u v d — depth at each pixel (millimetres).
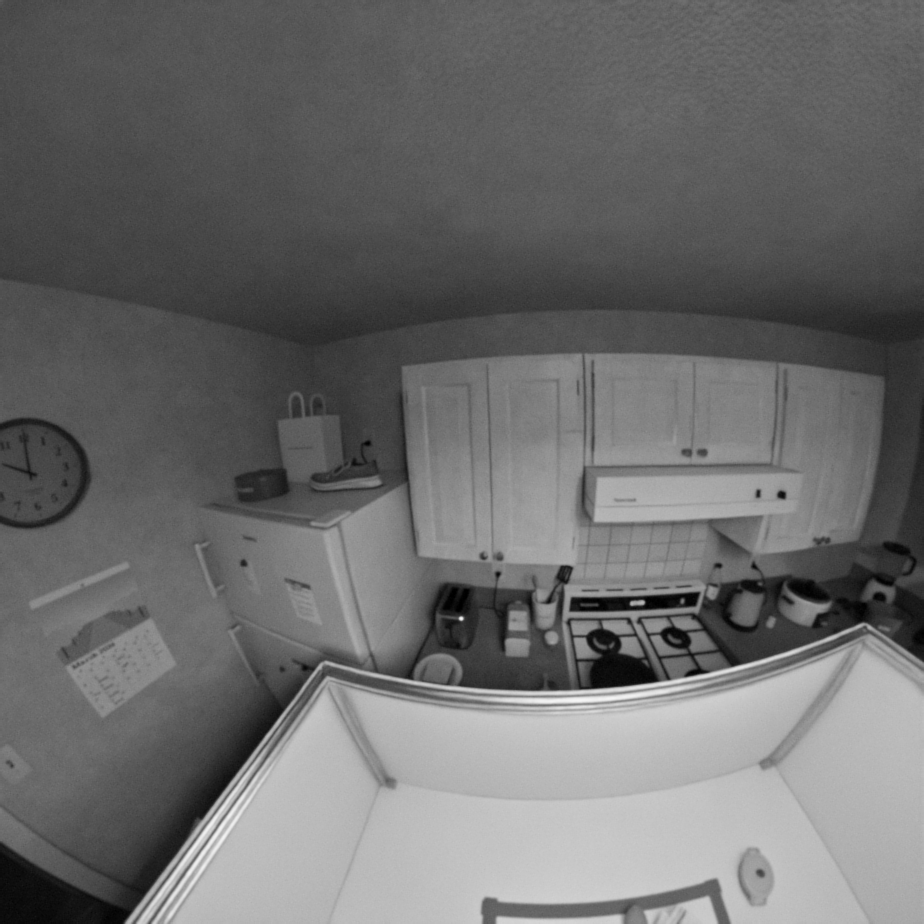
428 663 899
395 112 220
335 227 448
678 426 729
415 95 198
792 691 338
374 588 746
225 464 832
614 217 441
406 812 467
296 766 306
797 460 641
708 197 321
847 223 219
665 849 281
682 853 255
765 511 588
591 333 1019
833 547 867
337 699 446
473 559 949
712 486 619
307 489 931
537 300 930
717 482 614
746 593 832
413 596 1022
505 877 295
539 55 146
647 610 1070
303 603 634
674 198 349
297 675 744
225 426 830
